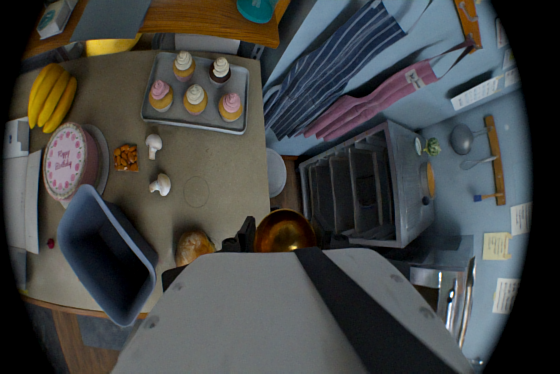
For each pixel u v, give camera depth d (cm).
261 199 48.7
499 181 46.3
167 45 48.6
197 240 36.2
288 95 58.8
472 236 58.0
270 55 53.9
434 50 35.3
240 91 50.0
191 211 40.9
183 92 43.1
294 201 156.6
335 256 7.1
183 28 24.2
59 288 21.8
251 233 13.2
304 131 92.8
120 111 35.7
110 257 28.7
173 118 41.3
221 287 5.4
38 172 20.8
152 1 21.5
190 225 40.4
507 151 40.6
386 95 54.6
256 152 49.9
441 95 57.9
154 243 36.1
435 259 57.7
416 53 39.0
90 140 27.9
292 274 5.9
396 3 26.0
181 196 40.4
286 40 43.4
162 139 40.0
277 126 87.0
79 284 25.3
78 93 29.8
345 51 40.2
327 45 37.7
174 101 41.8
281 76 55.2
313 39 40.5
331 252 7.6
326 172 138.8
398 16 29.1
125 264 31.9
